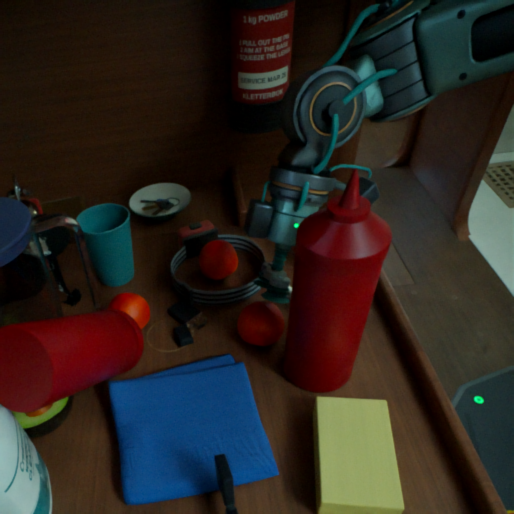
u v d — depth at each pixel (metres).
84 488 0.479
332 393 0.521
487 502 0.405
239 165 0.827
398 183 2.214
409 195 2.139
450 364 1.496
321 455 0.437
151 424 0.496
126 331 0.514
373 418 0.457
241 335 0.567
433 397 0.483
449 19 0.378
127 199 0.848
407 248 1.895
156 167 0.827
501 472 0.982
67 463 0.500
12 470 0.381
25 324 0.393
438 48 0.393
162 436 0.485
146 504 0.460
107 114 0.757
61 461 0.503
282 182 0.468
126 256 0.654
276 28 0.599
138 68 0.708
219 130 0.780
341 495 0.410
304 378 0.513
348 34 0.421
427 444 0.468
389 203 2.115
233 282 0.664
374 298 0.611
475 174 1.774
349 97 0.414
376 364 0.540
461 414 1.082
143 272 0.702
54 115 0.756
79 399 0.556
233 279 0.668
